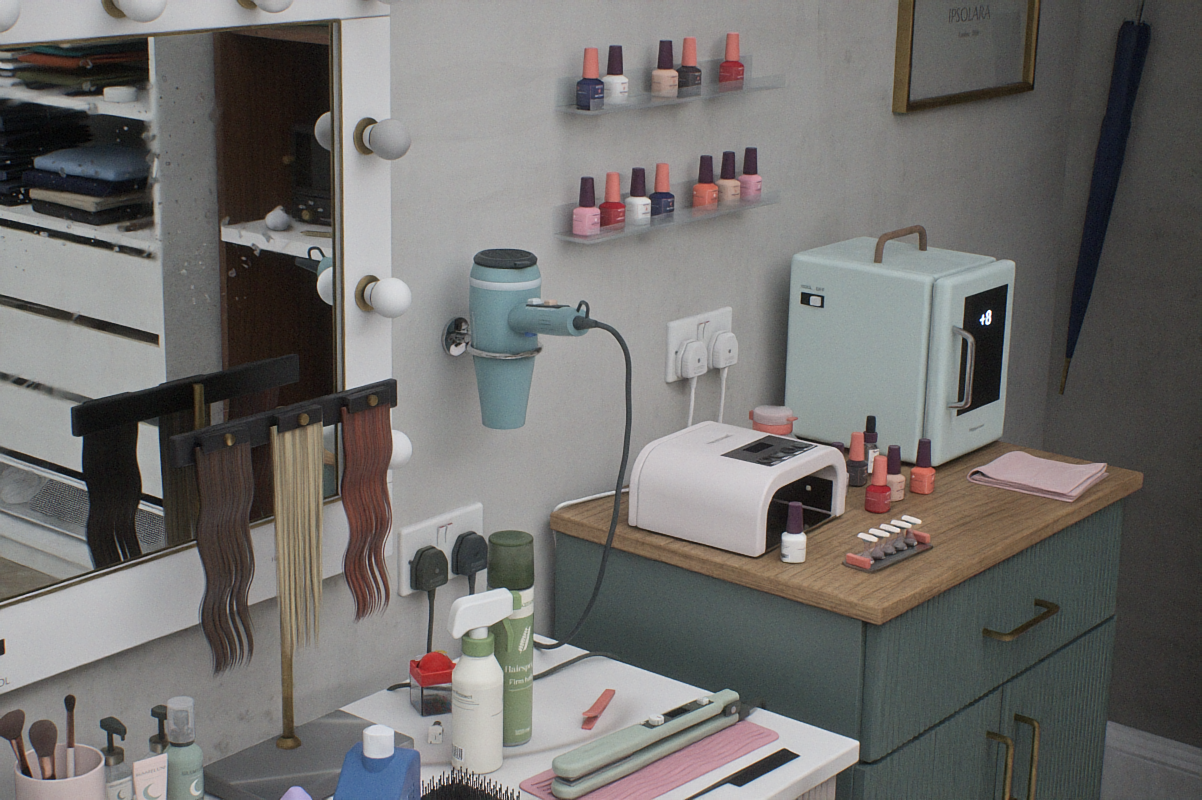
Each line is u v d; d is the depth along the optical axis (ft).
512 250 8.047
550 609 9.063
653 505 8.547
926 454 9.142
